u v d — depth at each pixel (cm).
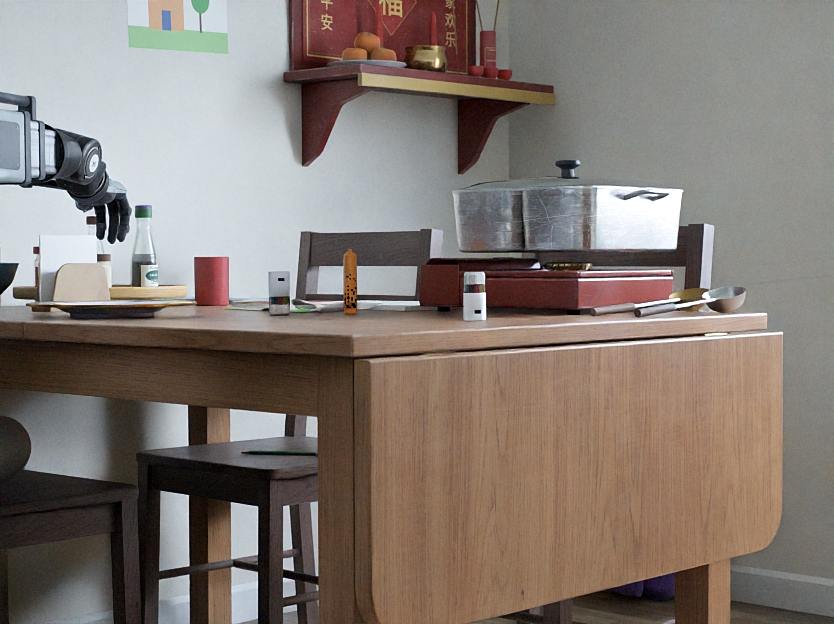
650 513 239.7
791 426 391.5
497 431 214.2
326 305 278.1
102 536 352.9
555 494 223.3
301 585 359.3
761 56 394.2
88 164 235.7
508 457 215.9
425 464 204.2
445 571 207.3
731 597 402.9
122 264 355.2
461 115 432.1
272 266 386.8
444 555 207.1
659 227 271.5
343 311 283.1
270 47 385.0
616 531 233.7
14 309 301.9
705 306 291.0
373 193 410.9
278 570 303.7
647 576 239.4
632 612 389.4
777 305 393.1
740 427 256.9
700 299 270.0
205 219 371.8
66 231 344.6
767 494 263.2
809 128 386.0
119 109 353.8
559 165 274.8
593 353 228.9
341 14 398.8
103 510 276.9
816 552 387.9
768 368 262.6
